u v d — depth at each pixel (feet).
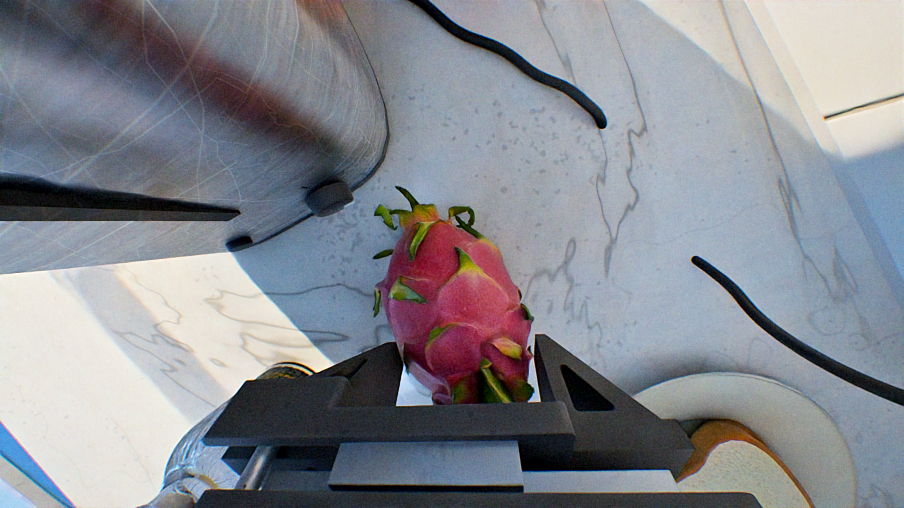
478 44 0.568
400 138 0.612
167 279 0.670
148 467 0.737
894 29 0.430
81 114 0.175
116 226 0.294
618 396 0.288
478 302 0.392
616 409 0.277
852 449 0.668
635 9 0.566
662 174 0.604
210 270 0.663
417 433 0.202
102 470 0.743
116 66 0.164
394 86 0.599
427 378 0.401
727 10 0.560
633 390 0.667
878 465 0.671
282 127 0.295
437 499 0.167
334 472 0.194
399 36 0.587
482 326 0.379
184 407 0.711
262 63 0.232
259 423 0.224
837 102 0.534
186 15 0.172
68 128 0.178
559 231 0.626
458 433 0.198
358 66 0.413
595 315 0.647
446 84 0.595
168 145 0.231
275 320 0.674
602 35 0.574
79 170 0.209
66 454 0.741
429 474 0.186
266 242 0.651
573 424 0.270
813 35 0.511
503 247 0.635
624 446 0.248
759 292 0.629
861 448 0.667
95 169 0.216
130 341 0.693
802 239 0.611
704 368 0.655
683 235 0.619
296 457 0.230
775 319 0.635
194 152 0.253
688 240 0.619
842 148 0.566
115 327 0.690
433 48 0.587
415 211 0.560
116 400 0.715
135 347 0.695
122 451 0.734
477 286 0.402
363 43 0.591
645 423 0.262
